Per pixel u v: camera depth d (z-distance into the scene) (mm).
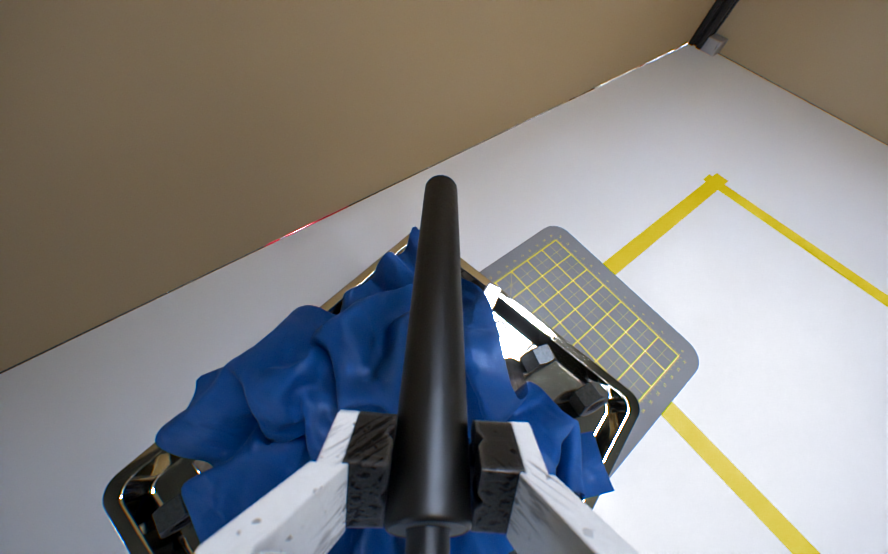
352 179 368
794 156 528
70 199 219
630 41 535
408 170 418
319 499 59
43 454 250
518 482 68
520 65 407
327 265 353
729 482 283
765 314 373
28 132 184
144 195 245
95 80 186
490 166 452
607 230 414
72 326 285
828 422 318
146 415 269
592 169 468
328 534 64
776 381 334
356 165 356
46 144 192
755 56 642
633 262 392
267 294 330
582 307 352
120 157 219
